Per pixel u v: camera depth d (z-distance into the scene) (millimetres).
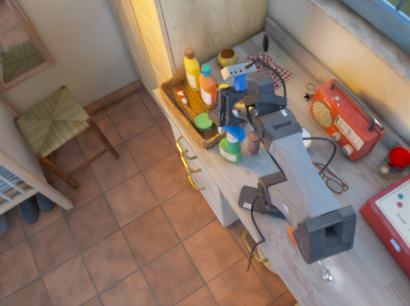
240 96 788
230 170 1023
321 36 1053
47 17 1513
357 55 955
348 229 567
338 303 823
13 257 1757
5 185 1486
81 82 1933
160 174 1921
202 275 1642
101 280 1668
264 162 1027
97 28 1718
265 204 874
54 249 1764
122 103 2194
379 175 975
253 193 971
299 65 1197
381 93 949
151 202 1844
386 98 941
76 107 1673
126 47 1919
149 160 1973
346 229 565
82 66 1850
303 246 607
